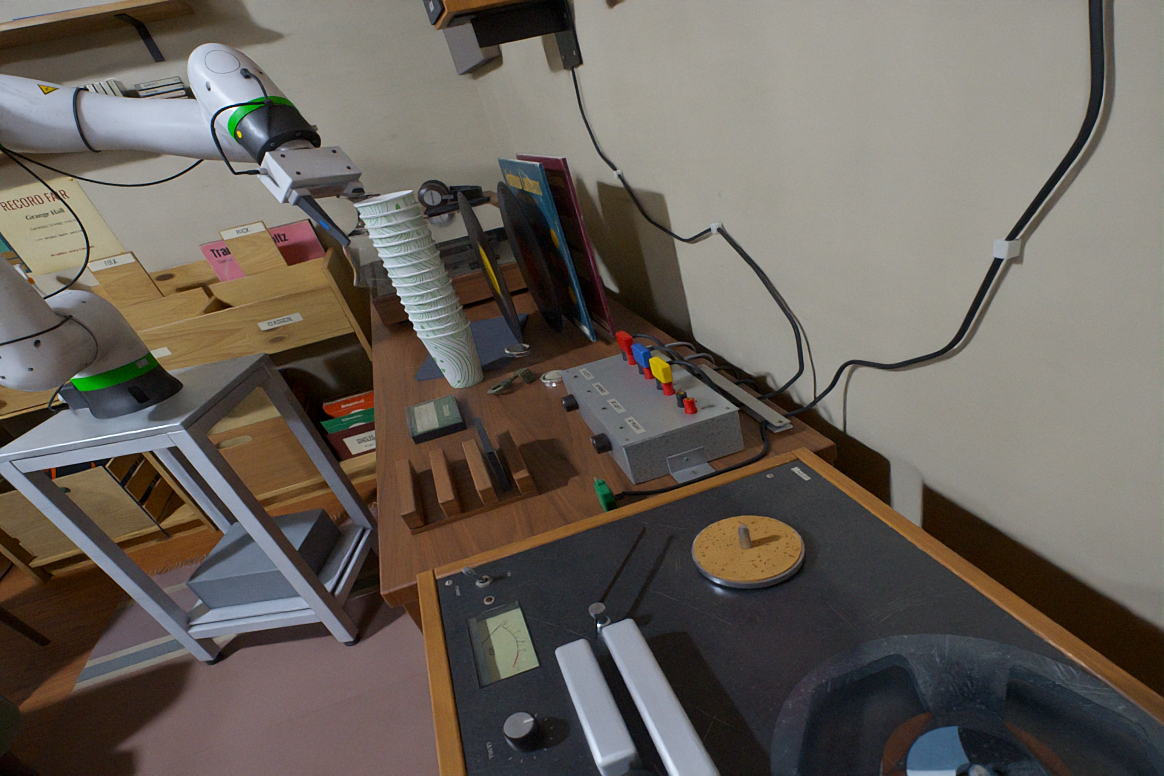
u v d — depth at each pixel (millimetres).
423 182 2056
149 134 998
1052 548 525
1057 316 431
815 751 338
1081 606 522
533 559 526
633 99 923
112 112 975
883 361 632
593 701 365
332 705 1287
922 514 680
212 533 2006
